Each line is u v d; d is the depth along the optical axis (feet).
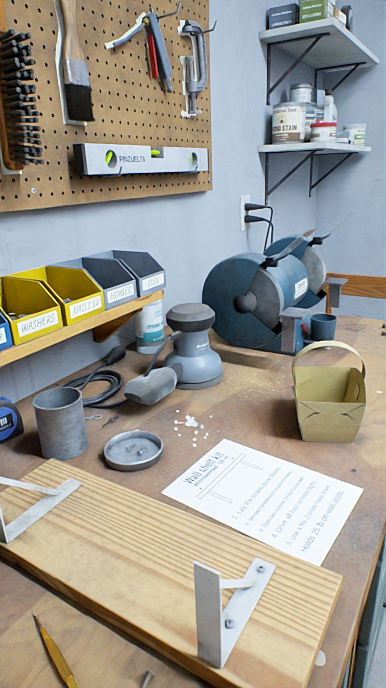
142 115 3.160
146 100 3.171
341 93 6.393
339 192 6.836
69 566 1.475
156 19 3.009
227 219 4.647
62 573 1.450
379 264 6.868
